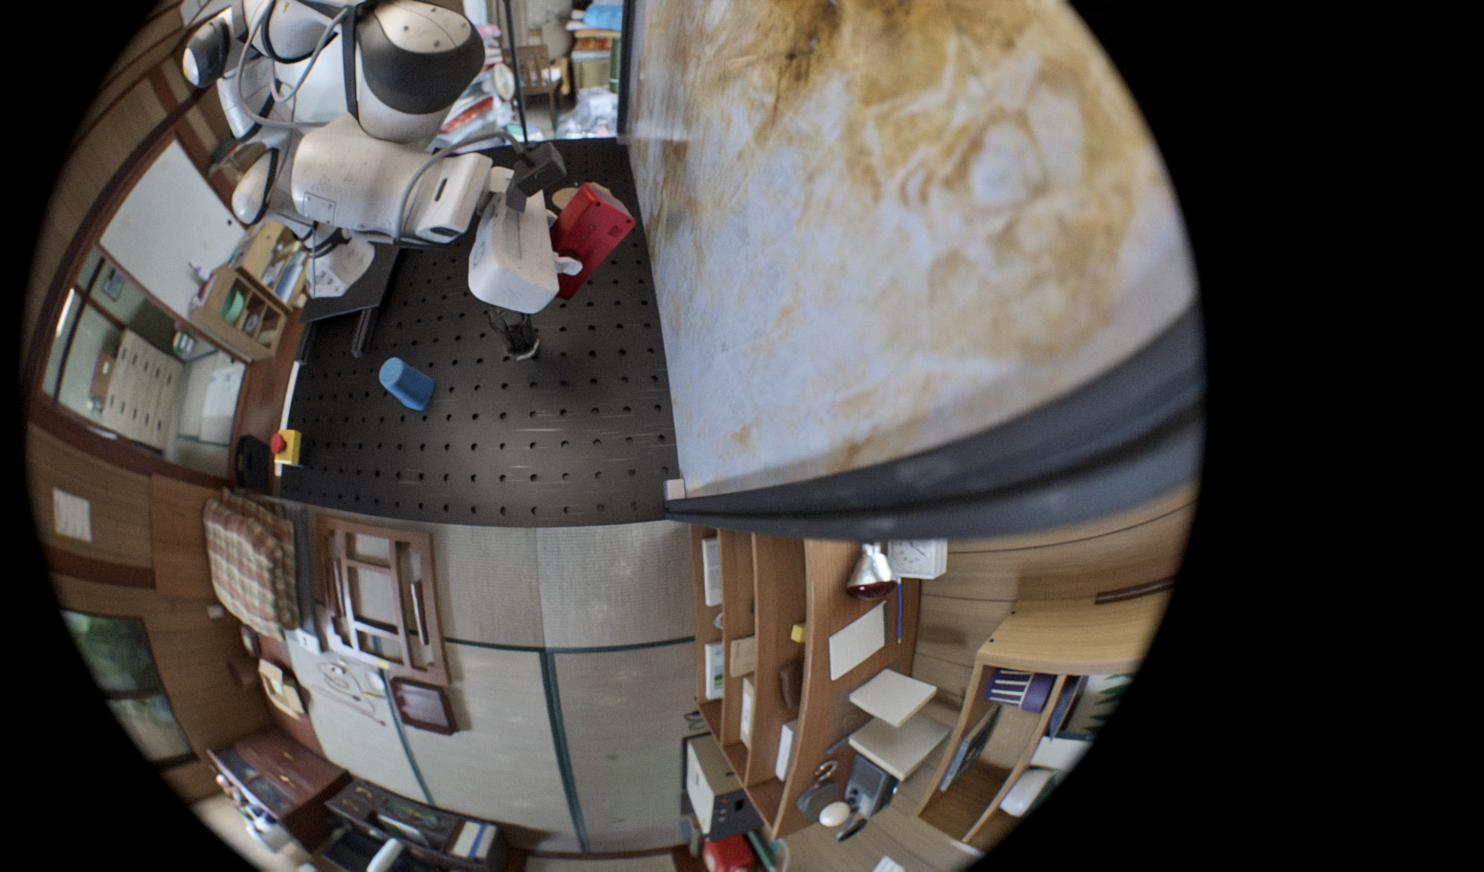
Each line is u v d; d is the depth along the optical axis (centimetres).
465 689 91.7
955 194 5.3
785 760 36.1
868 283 11.3
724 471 31.4
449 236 23.2
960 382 6.8
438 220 20.2
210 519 70.5
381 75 10.6
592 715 91.3
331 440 48.6
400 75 11.2
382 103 13.3
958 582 28.0
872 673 31.2
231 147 54.2
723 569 82.7
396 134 17.7
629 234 67.1
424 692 83.1
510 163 77.9
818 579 39.7
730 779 51.8
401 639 94.2
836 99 9.1
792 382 19.0
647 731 87.9
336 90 81.0
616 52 165.0
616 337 57.9
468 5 156.6
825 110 10.2
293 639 80.1
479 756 75.4
